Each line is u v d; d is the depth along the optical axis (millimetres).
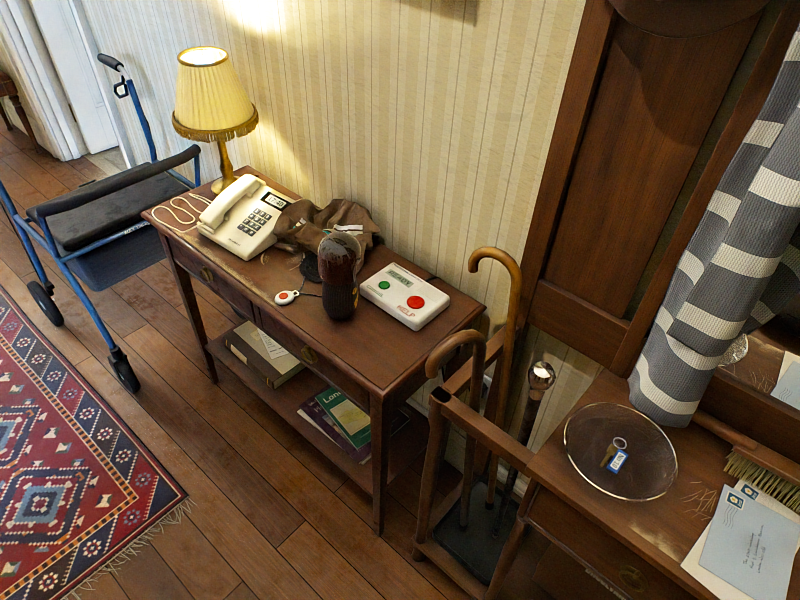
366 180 1393
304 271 1337
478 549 1504
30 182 2911
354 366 1137
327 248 1095
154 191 1879
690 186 864
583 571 1373
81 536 1609
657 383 857
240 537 1626
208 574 1551
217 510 1682
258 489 1735
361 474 1551
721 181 736
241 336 1846
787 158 638
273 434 1878
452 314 1256
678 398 838
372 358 1154
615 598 1331
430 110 1137
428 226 1324
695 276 795
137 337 2168
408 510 1703
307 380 1780
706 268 738
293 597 1516
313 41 1266
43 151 3138
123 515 1656
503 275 1238
